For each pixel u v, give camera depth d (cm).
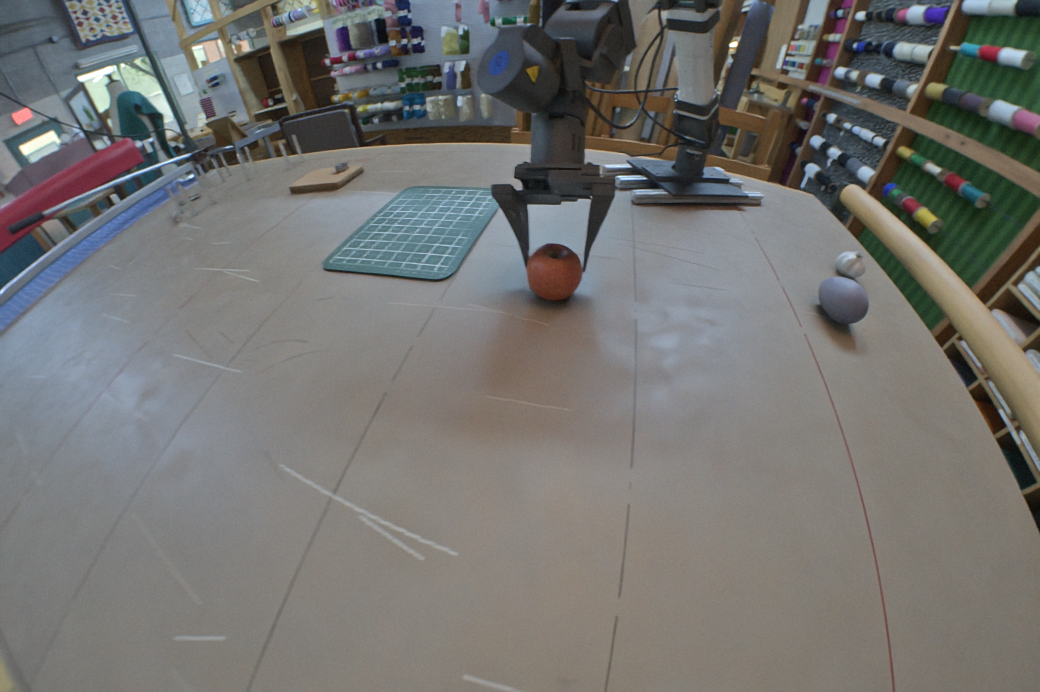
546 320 36.0
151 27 324.8
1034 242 62.5
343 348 33.6
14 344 36.2
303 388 30.1
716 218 54.0
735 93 135.9
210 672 13.5
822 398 28.5
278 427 27.1
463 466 25.3
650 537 21.4
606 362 32.1
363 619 17.6
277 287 41.6
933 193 118.1
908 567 16.7
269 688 13.8
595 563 20.4
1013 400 22.2
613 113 166.3
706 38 35.2
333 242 49.1
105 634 12.9
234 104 298.9
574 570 20.2
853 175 188.0
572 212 53.3
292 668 14.9
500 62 23.0
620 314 36.6
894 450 23.8
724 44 119.0
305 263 45.4
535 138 29.8
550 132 28.6
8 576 12.4
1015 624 10.6
